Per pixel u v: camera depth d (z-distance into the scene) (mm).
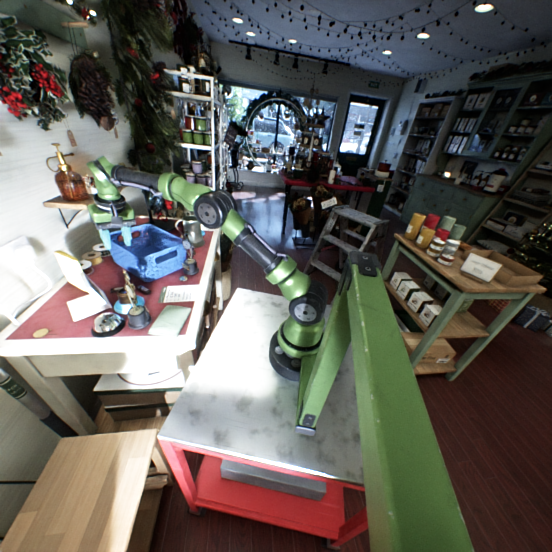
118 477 621
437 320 1171
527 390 1551
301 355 586
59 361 674
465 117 3575
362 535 901
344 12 2620
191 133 1850
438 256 1247
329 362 331
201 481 813
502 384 1567
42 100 706
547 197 2576
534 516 1009
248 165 5233
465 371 1623
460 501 1022
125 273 616
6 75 610
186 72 1679
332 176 2852
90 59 846
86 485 601
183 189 491
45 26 763
